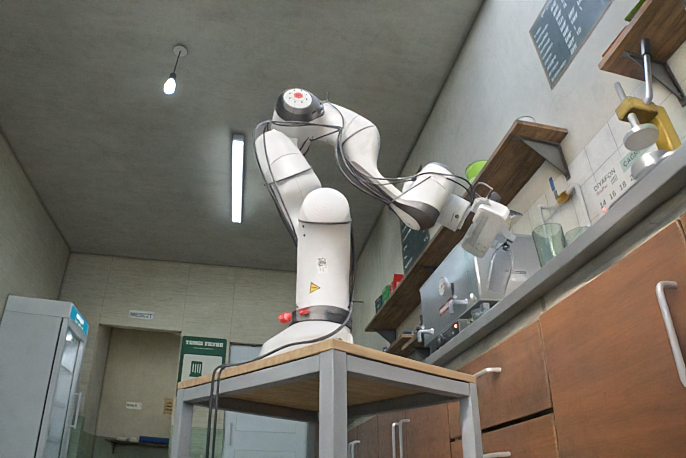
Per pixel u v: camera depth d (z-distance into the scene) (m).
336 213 0.965
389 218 4.386
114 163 3.985
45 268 4.699
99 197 4.439
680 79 1.229
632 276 0.674
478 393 1.139
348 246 1.010
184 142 3.769
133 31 2.813
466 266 1.726
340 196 0.989
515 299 0.985
